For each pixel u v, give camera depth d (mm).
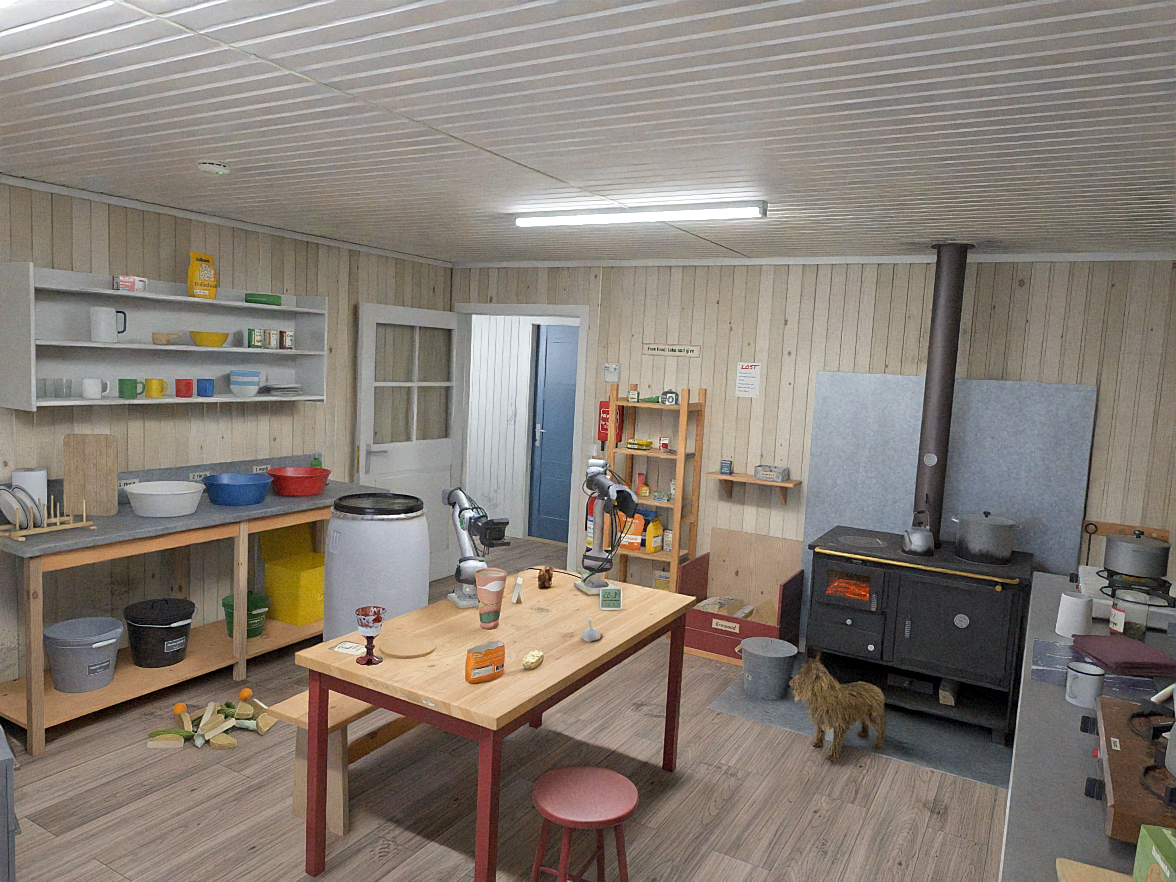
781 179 2847
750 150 2481
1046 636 2592
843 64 1749
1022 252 4201
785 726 3891
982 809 3241
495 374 7624
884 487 4604
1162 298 3942
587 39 1680
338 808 2844
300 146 2727
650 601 3290
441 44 1752
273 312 4732
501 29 1671
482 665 2392
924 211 3270
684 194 3182
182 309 4241
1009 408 4267
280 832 2848
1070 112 1980
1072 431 4132
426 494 5861
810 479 4810
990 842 3013
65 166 3265
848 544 4187
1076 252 4102
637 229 4098
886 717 4052
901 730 3914
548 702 2474
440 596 5664
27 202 3581
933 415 4144
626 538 5194
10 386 3503
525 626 2910
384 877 2635
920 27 1538
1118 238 3648
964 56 1666
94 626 3804
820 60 1728
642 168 2787
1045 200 2967
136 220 3999
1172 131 2088
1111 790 1476
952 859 2895
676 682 3366
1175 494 3964
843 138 2300
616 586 3481
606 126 2321
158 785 3104
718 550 5132
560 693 2533
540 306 5707
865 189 2930
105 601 4045
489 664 2410
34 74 2102
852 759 3601
